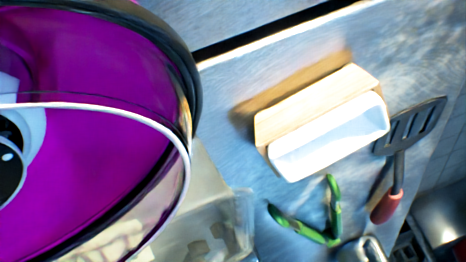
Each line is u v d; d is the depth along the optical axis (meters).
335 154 0.877
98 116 0.517
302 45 0.760
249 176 0.959
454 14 0.833
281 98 0.830
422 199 4.679
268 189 1.016
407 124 1.016
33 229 0.548
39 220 0.548
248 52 0.733
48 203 0.547
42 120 0.441
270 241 1.182
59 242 0.539
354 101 0.808
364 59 0.834
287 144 0.808
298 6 0.703
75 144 0.532
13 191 0.451
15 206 0.548
